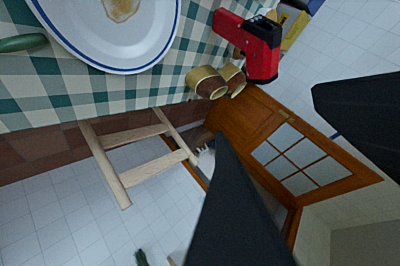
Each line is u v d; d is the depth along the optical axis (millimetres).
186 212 1372
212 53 389
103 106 289
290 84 1695
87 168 1303
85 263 923
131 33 223
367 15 1176
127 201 409
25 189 1051
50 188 1109
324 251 1663
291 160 1780
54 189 1114
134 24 217
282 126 1722
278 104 1658
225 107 2191
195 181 1639
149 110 1455
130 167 1461
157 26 236
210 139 3954
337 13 1279
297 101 1702
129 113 1306
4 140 825
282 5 1209
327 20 1333
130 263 1000
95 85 250
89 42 190
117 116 1240
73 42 179
